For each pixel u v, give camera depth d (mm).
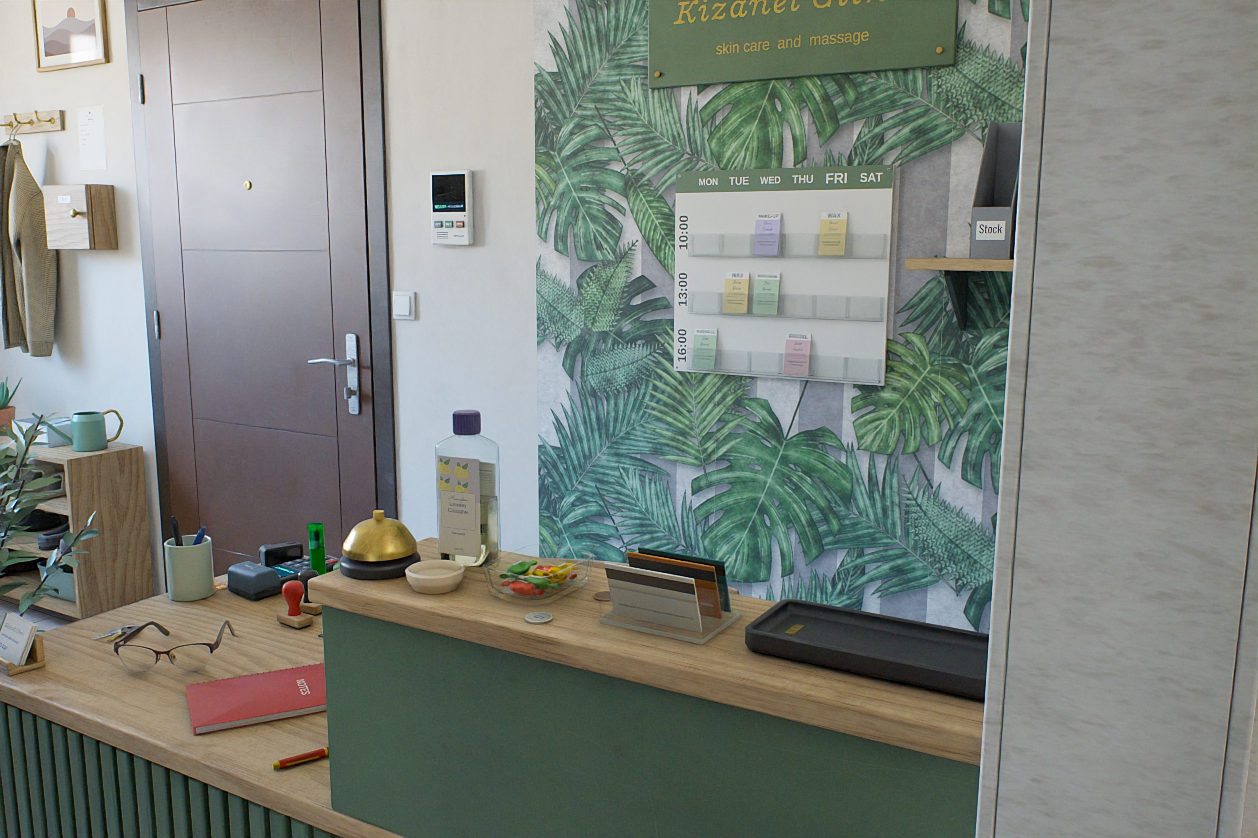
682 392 2583
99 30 3501
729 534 2573
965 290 2183
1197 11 541
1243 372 554
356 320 3084
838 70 2259
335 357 3150
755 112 2384
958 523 2283
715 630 896
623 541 2735
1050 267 595
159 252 3498
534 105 2682
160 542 3749
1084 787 627
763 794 815
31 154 3814
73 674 1410
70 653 1482
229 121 3237
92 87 3580
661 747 858
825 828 792
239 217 3276
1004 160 2117
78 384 3867
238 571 1724
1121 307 580
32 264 3711
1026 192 596
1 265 3714
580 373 2728
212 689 1341
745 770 820
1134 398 583
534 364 2799
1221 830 592
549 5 2617
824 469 2423
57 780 1355
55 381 3940
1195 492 574
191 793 1207
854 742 769
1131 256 574
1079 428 600
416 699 993
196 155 3336
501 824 961
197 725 1240
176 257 3457
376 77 2919
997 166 2125
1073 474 605
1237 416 559
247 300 3311
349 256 3062
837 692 773
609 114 2575
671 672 825
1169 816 605
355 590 996
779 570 2518
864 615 881
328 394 3187
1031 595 627
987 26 2108
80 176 3684
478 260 2845
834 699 761
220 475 3501
